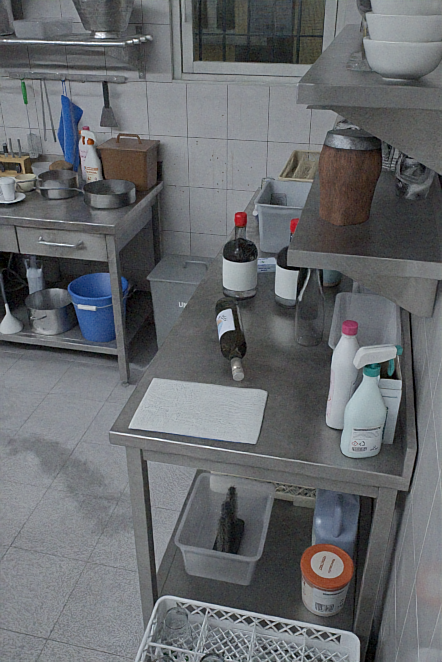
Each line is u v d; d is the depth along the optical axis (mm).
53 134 3188
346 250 1186
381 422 1346
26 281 3683
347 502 1870
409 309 1311
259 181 3137
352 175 1245
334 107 1147
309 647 1524
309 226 1298
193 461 1494
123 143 3042
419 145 1146
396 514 1581
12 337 3140
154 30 2895
